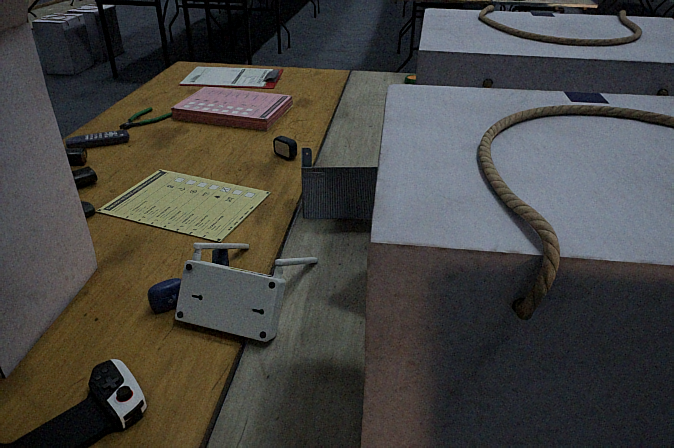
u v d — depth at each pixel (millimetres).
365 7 7177
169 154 1308
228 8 3897
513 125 382
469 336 277
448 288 261
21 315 721
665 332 260
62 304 813
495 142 355
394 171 316
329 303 839
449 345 283
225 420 650
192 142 1373
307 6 7182
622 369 277
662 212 279
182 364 727
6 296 689
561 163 328
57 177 777
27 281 727
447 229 262
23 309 724
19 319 718
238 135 1417
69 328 784
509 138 362
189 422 647
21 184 701
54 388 690
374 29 6013
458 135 365
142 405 643
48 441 606
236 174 1220
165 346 755
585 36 629
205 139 1390
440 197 289
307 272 907
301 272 907
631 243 253
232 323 756
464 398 304
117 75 4319
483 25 677
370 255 256
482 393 300
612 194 295
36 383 696
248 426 644
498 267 250
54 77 4295
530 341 274
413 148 345
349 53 5091
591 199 290
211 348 753
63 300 815
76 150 1242
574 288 252
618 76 547
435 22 690
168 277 890
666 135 369
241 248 932
